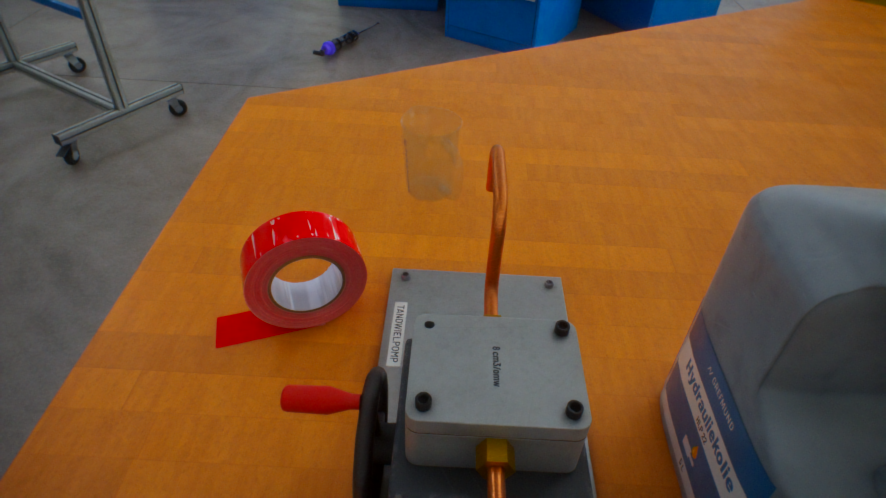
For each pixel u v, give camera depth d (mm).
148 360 532
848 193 361
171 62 3052
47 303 1746
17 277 1822
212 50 3191
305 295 570
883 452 334
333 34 3445
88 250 1930
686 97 1002
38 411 1471
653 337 582
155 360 533
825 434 339
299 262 641
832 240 324
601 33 3662
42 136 2448
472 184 772
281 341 556
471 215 720
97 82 2842
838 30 1296
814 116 969
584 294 624
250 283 513
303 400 371
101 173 2266
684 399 455
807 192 364
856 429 341
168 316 573
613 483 463
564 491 343
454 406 329
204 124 2585
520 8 3158
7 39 2605
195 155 2393
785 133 920
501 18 3247
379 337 566
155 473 452
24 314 1709
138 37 3278
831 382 341
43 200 2121
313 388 376
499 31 3296
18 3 3587
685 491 446
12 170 2253
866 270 301
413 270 628
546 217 724
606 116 935
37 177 2226
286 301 553
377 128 872
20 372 1557
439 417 324
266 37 3364
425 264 648
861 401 348
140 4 3671
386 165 797
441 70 1039
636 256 676
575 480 349
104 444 468
